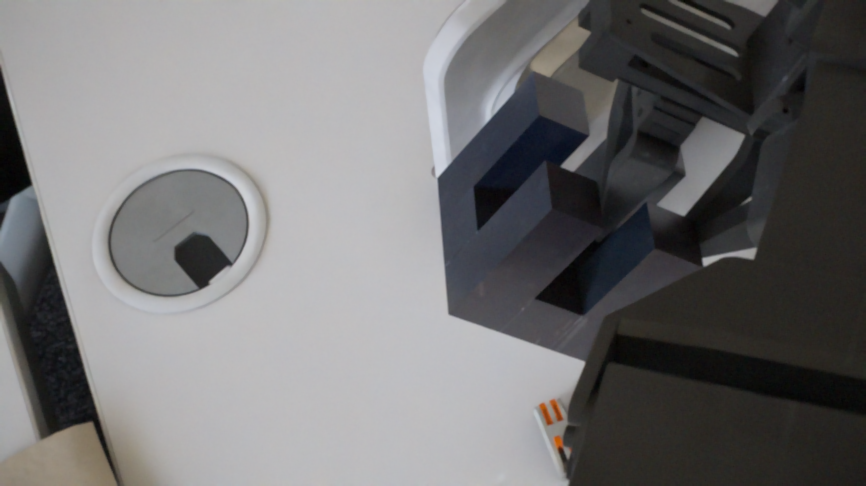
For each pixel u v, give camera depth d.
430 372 0.944
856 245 0.499
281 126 1.027
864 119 0.541
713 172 0.973
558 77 0.872
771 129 0.706
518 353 0.942
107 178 1.028
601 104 0.866
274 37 1.056
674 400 0.447
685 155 0.981
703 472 0.435
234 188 1.015
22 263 1.738
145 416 0.956
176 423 0.951
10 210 1.764
